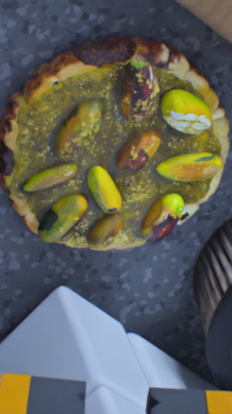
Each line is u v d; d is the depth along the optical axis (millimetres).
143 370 357
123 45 327
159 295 389
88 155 339
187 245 381
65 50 333
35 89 326
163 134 342
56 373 332
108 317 363
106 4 329
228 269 361
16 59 331
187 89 337
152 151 339
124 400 318
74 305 348
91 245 352
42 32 329
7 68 332
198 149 348
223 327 355
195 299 392
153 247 378
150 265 381
